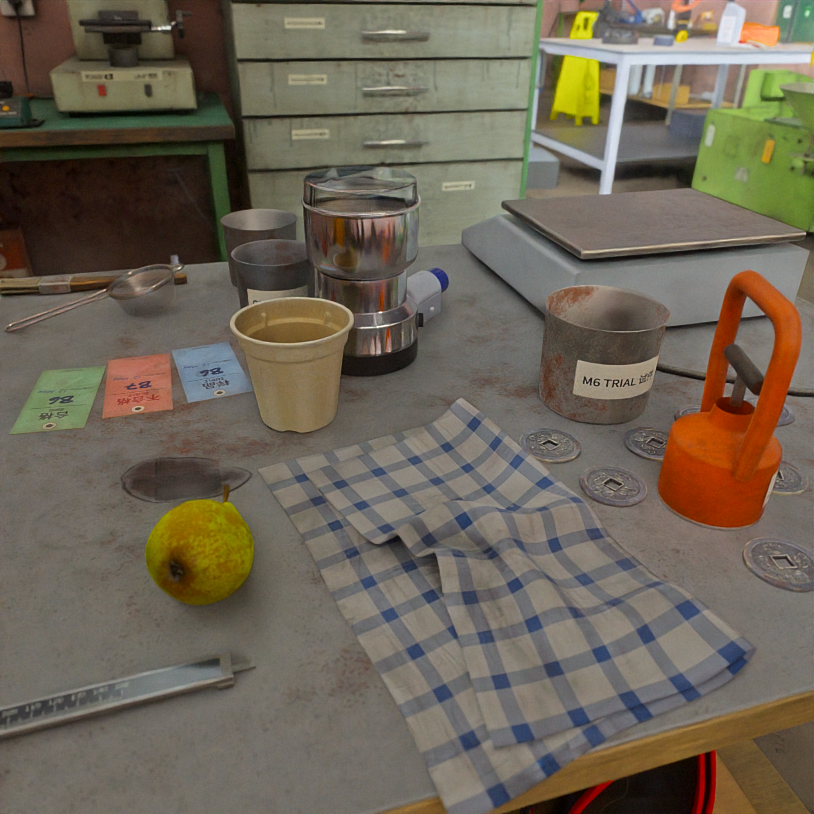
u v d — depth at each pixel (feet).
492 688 1.160
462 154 7.374
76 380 2.075
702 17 22.066
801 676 1.200
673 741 1.127
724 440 1.480
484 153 7.436
